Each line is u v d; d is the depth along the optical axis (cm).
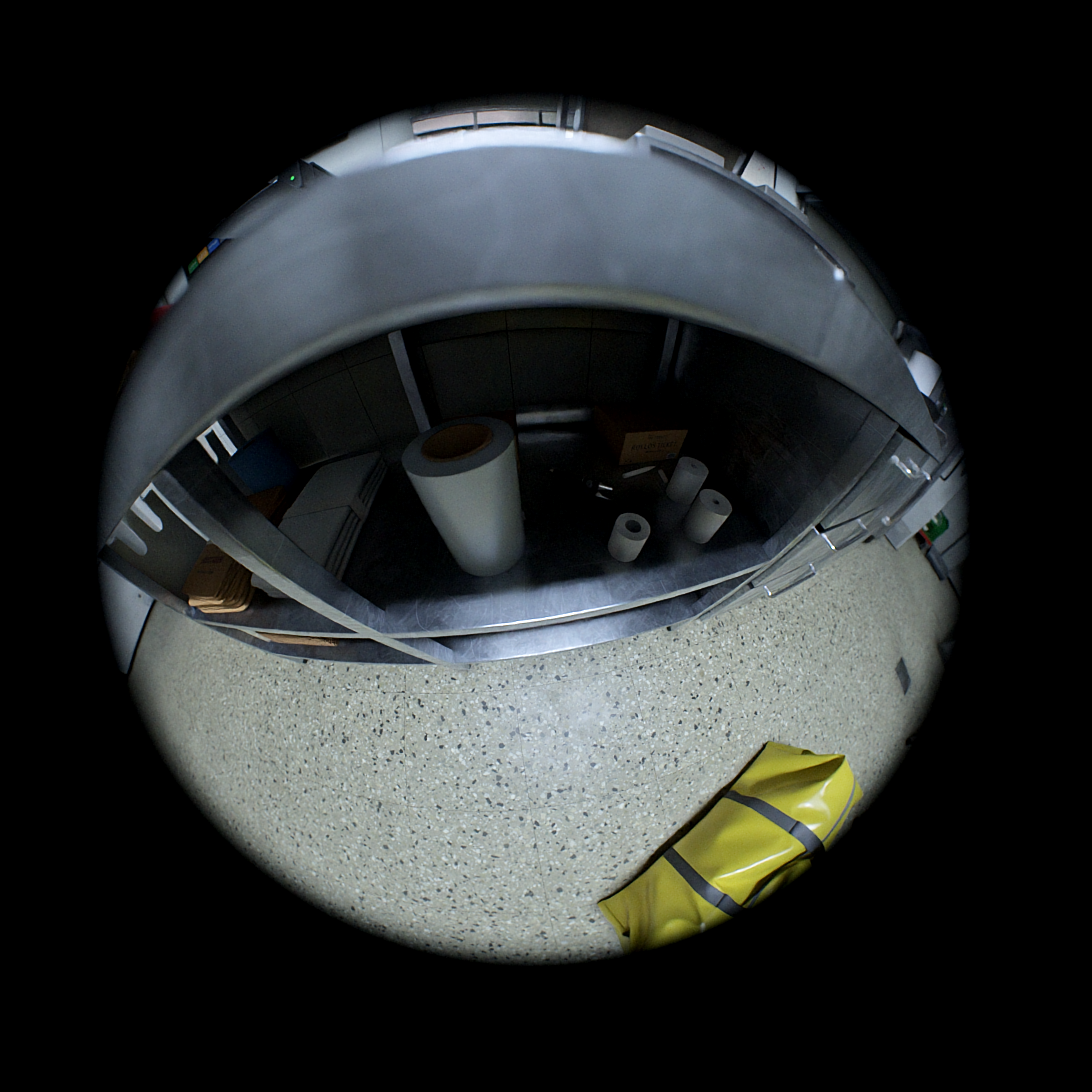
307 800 32.3
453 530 27.1
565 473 49.4
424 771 48.7
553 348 58.2
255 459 43.4
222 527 9.6
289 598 33.2
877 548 79.6
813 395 21.7
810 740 35.7
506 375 63.1
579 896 20.7
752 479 40.5
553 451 57.7
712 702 56.8
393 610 32.7
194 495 7.2
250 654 64.6
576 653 74.0
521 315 49.8
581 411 62.2
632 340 57.0
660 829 33.1
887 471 13.9
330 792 37.2
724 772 40.5
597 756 52.0
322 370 47.8
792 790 19.1
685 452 57.2
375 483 50.6
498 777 49.0
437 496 22.7
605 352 60.0
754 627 70.6
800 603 72.1
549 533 41.2
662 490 47.3
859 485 17.3
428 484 21.5
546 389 68.3
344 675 66.8
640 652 72.1
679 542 38.5
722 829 22.4
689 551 37.1
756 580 41.8
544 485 49.4
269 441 46.8
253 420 49.0
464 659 56.6
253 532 12.7
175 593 23.6
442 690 66.7
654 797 40.7
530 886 24.2
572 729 58.2
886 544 79.4
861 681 39.1
